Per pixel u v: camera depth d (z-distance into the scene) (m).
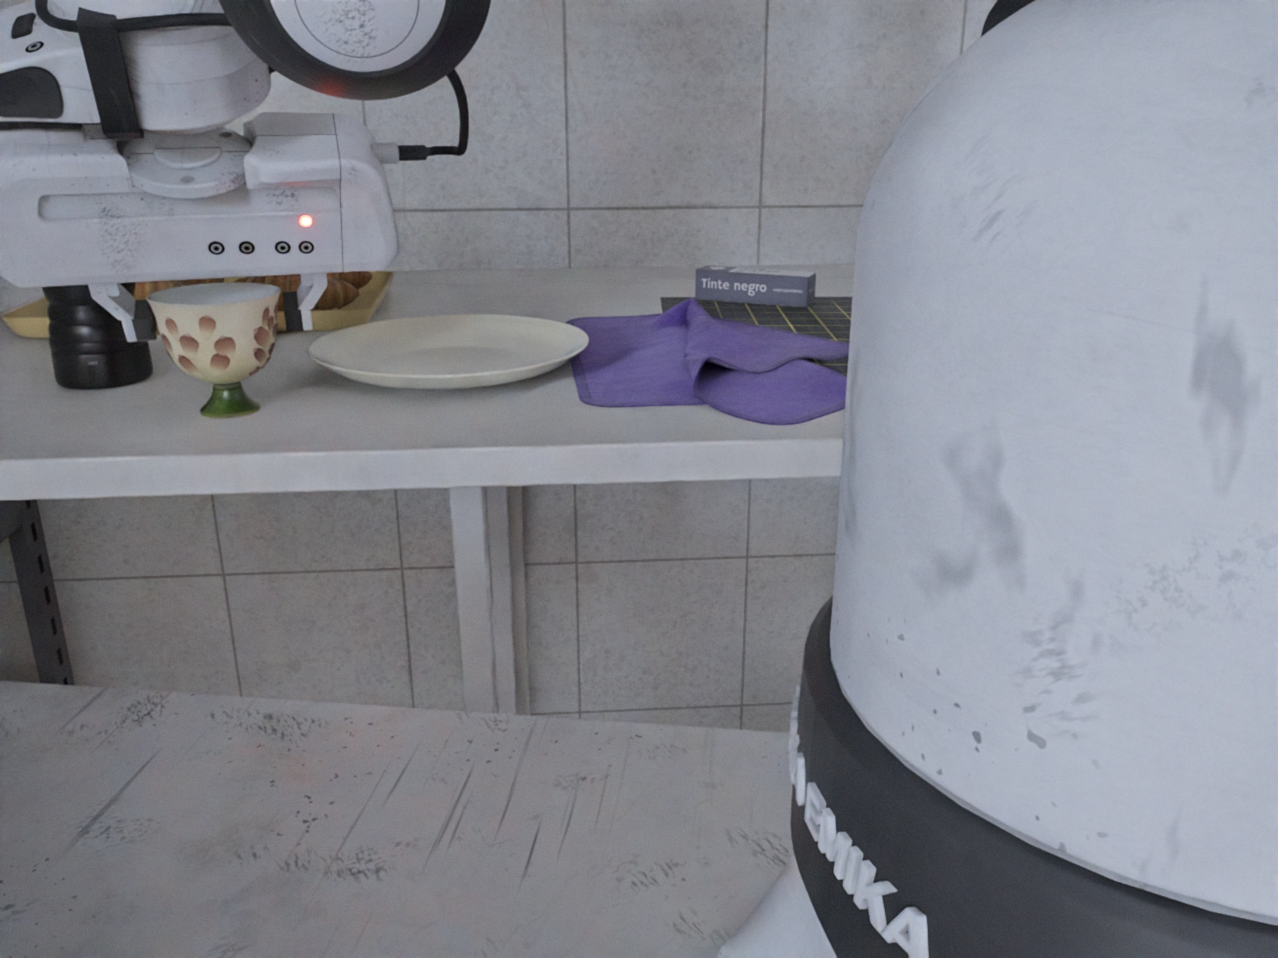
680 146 1.081
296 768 0.375
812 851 0.161
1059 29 0.119
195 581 1.201
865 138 1.092
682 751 0.384
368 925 0.304
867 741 0.146
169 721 0.404
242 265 0.564
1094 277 0.105
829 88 1.073
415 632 1.243
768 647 1.284
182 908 0.311
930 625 0.132
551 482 0.554
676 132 1.076
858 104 1.080
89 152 0.506
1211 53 0.102
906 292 0.128
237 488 0.543
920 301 0.125
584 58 1.047
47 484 0.535
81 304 0.638
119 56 0.444
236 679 1.246
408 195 1.078
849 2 1.047
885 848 0.139
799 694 0.176
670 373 0.672
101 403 0.626
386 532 1.198
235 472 0.540
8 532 1.096
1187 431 0.103
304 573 1.208
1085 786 0.119
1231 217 0.097
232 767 0.376
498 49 1.038
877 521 0.140
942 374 0.123
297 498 1.177
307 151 0.530
